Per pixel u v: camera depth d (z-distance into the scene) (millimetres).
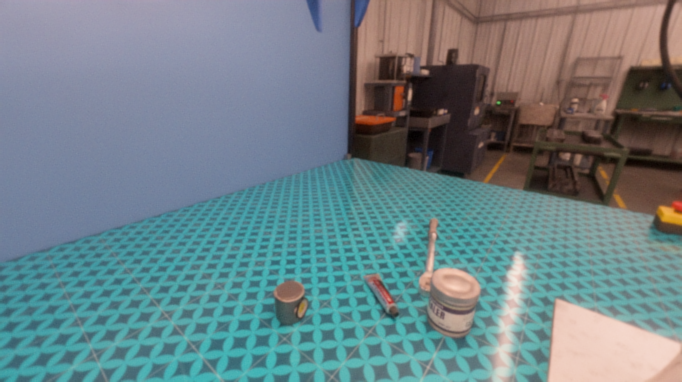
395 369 393
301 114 1221
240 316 481
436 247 695
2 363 396
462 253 671
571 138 2190
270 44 1024
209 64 871
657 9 4419
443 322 442
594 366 387
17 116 589
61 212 677
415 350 422
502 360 408
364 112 3041
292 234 750
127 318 474
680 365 308
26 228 637
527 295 537
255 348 422
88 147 690
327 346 427
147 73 751
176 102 822
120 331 449
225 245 695
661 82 4606
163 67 776
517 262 639
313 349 422
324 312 491
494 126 6209
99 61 670
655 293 545
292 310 456
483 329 460
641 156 4653
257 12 957
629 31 4653
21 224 629
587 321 462
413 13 3644
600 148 1694
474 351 421
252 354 413
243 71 965
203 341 433
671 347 417
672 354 406
